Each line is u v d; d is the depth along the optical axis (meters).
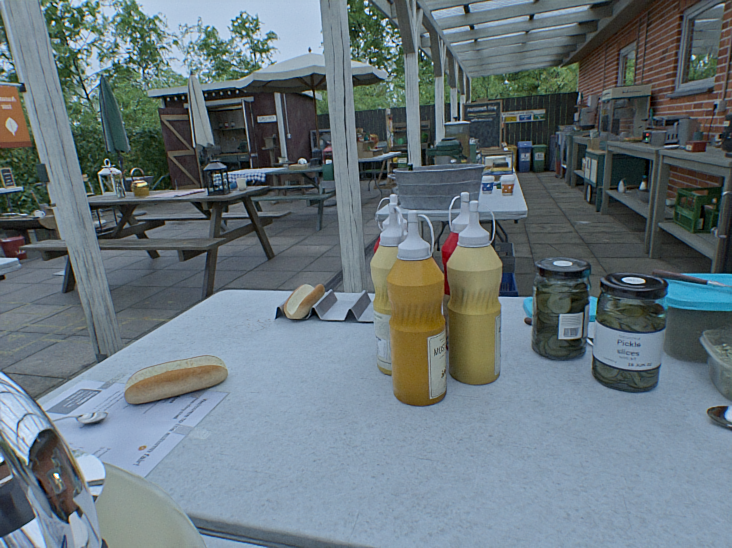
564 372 0.759
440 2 4.465
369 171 11.880
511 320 0.975
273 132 10.468
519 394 0.707
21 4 1.888
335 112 2.121
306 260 4.536
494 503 0.507
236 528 0.510
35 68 1.958
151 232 6.708
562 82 12.596
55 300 3.856
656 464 0.546
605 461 0.557
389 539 0.472
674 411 0.640
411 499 0.521
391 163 9.888
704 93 4.115
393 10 4.596
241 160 12.522
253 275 4.157
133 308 3.518
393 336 0.684
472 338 0.716
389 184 9.968
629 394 0.686
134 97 23.794
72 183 2.121
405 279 0.644
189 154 10.934
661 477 0.526
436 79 5.566
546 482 0.531
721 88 3.795
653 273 0.831
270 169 6.721
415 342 0.663
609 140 5.550
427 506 0.510
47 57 1.996
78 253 2.194
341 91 2.086
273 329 1.019
